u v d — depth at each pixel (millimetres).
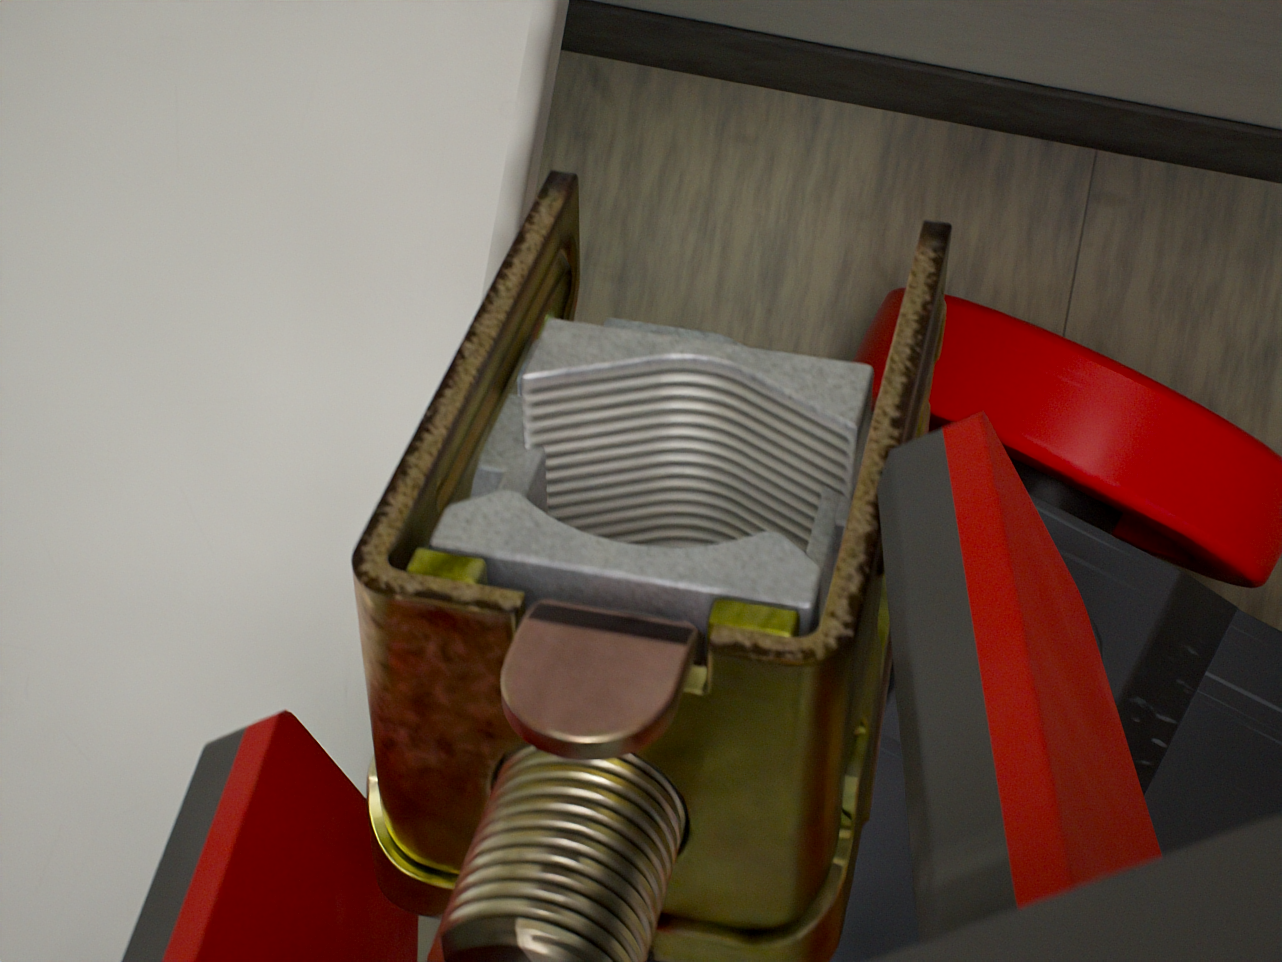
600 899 138
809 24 865
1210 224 1004
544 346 170
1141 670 794
